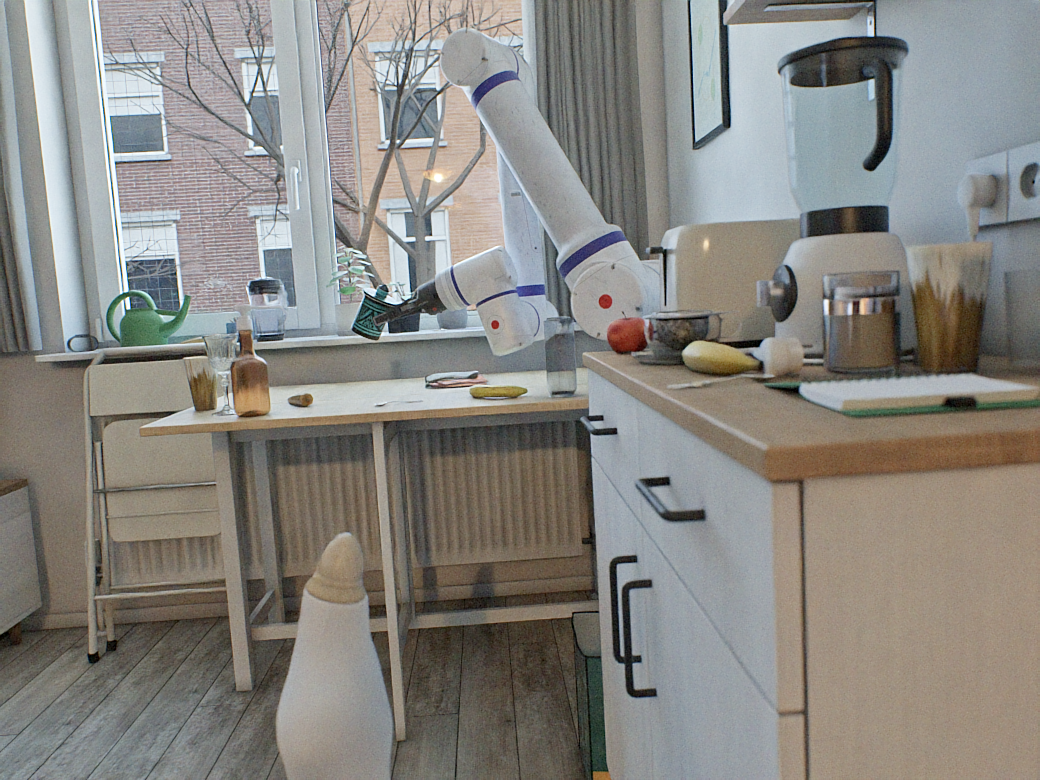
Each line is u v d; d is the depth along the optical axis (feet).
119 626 8.681
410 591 6.975
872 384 2.233
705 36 6.790
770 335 4.016
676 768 2.829
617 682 4.175
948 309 2.577
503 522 8.475
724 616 2.103
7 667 7.799
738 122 6.205
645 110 8.500
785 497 1.693
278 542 8.352
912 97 3.753
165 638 8.285
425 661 7.407
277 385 8.604
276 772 5.757
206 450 8.008
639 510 3.236
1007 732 1.765
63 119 8.720
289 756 2.264
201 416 6.027
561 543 8.511
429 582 8.906
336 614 2.434
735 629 2.011
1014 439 1.670
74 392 8.508
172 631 8.459
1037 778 1.780
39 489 8.593
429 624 7.184
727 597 2.064
